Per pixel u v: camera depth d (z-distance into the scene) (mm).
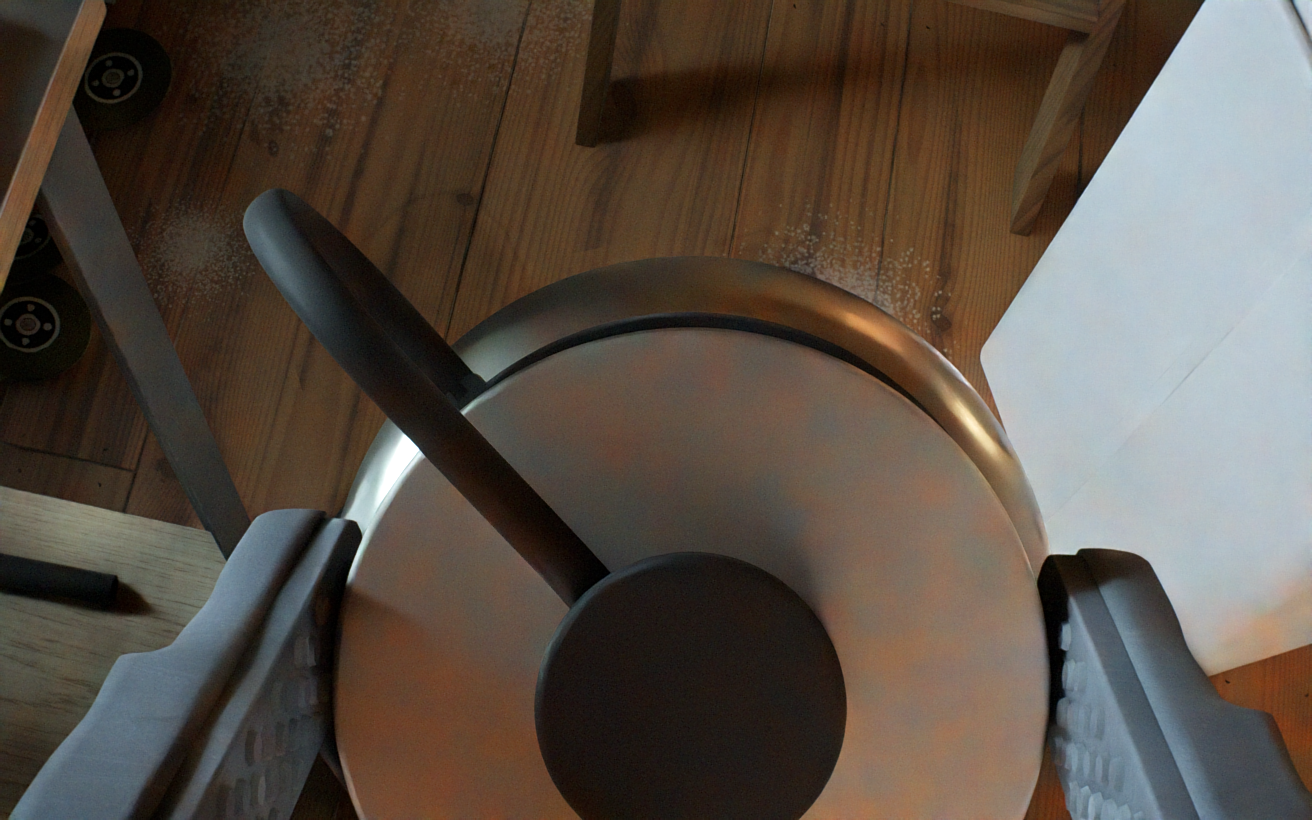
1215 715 134
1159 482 1185
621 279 195
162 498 1370
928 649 157
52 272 1439
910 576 157
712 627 150
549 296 196
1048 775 1349
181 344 1424
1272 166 950
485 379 191
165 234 1463
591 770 150
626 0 1602
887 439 157
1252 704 1387
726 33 1597
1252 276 999
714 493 157
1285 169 937
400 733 158
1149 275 1134
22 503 1096
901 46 1611
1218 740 131
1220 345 1058
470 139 1527
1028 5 1328
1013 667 157
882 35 1614
